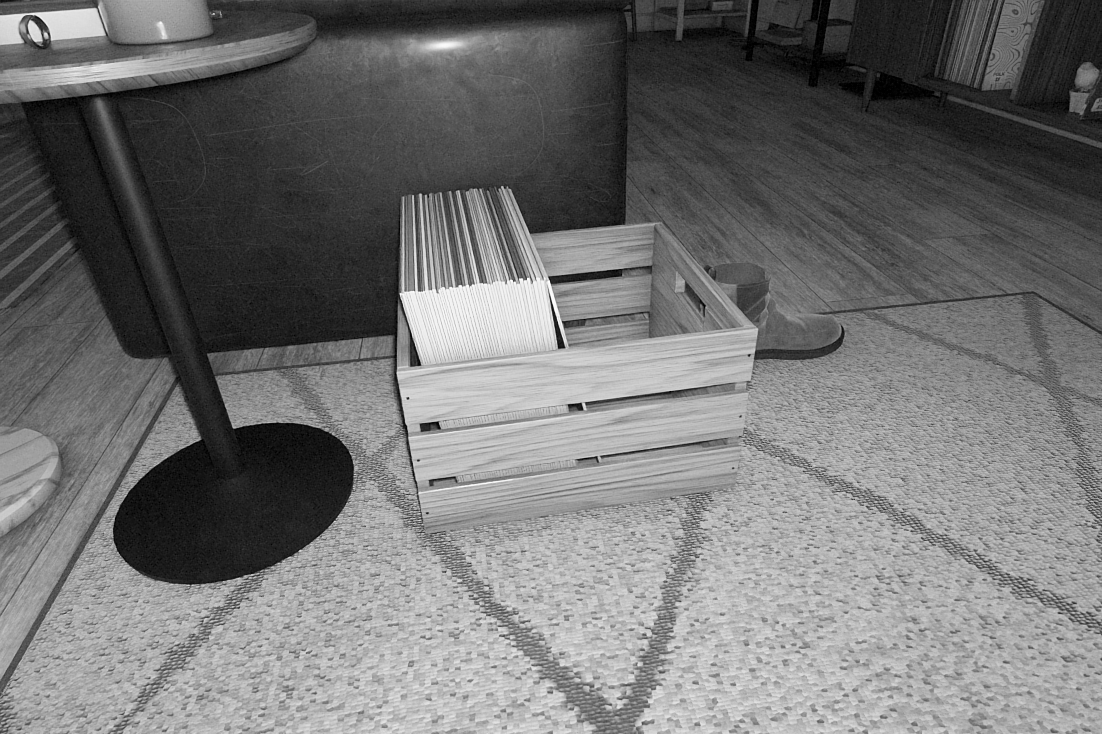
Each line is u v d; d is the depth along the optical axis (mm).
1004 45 1964
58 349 1296
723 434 846
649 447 836
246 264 1033
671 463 856
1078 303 1303
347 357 1233
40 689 693
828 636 712
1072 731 620
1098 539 807
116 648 730
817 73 3046
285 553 822
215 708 669
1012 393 1057
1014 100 1865
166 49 518
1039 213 1695
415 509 891
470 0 888
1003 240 1564
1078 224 1627
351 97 932
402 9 885
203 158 947
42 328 1370
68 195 952
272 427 1033
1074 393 1052
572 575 791
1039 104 1856
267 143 947
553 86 961
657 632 723
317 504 885
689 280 933
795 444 974
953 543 810
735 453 866
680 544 824
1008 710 639
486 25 913
